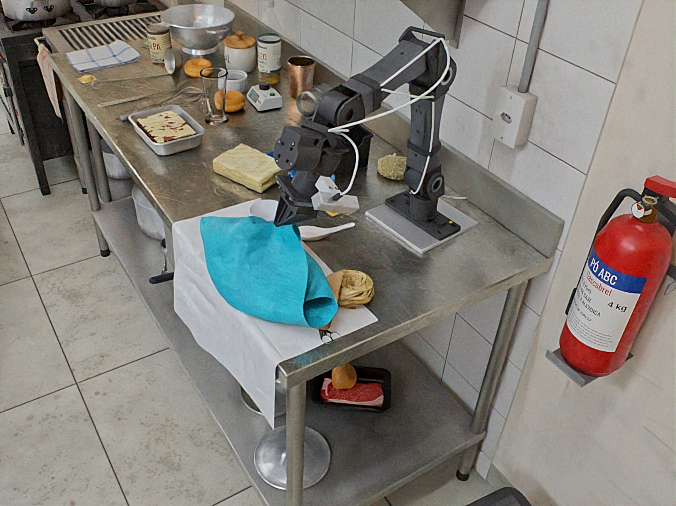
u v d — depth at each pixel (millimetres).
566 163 1369
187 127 1787
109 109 1944
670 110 1142
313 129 1142
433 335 2006
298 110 1997
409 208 1538
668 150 1169
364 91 1149
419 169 1424
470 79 1532
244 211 1553
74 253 2784
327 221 1539
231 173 1646
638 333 1350
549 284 1517
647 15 1124
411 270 1409
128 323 2469
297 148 1101
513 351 1703
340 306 1298
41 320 2457
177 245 1489
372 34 1802
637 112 1198
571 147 1343
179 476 1967
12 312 2483
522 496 1668
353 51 1905
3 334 2390
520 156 1472
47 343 2366
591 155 1306
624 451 1483
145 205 2415
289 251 1278
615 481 1537
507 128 1418
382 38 1769
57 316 2479
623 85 1206
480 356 1833
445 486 1984
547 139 1390
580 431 1589
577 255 1428
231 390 1941
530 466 1802
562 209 1414
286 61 2224
